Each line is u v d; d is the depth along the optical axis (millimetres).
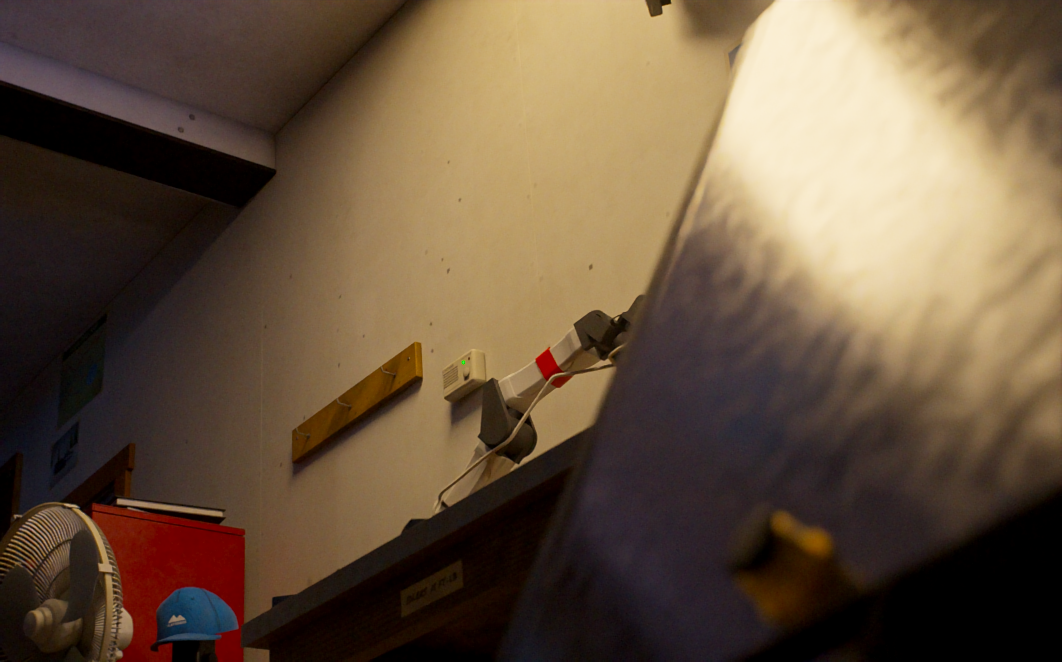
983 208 598
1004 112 640
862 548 505
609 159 3086
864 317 632
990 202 596
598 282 3022
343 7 3976
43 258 4985
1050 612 528
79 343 5429
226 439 4256
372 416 3626
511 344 3220
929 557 469
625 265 2964
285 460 3938
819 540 529
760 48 1107
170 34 4022
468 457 3255
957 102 695
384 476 3518
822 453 584
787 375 665
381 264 3760
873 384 584
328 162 4132
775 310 730
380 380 3594
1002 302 535
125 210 4764
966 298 561
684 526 658
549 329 3121
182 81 4204
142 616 3670
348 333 3817
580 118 3203
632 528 712
